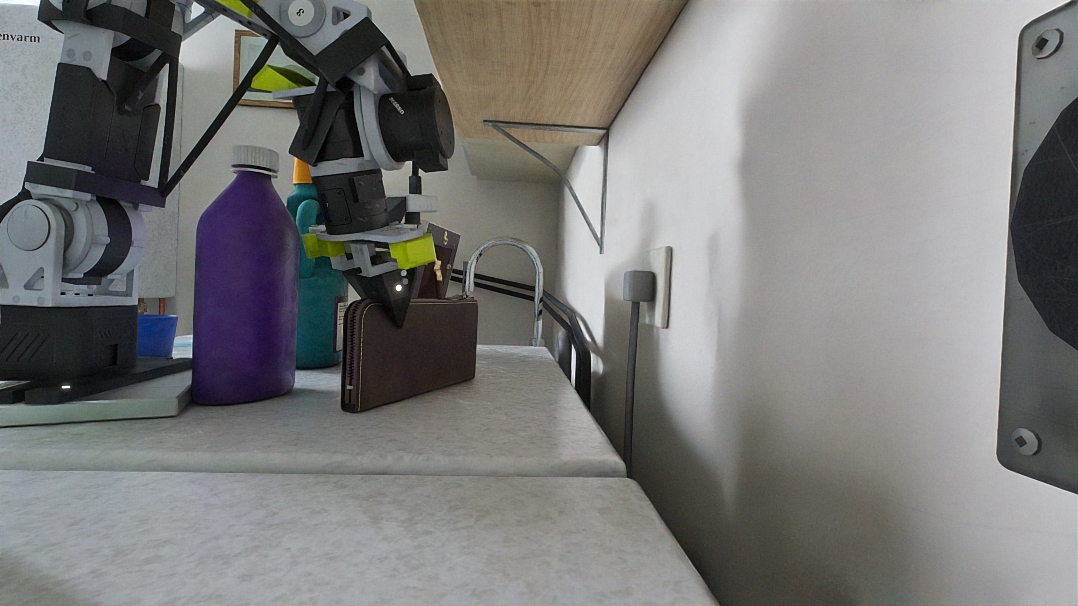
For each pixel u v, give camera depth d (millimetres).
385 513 245
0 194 1281
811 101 274
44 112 1286
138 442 333
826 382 251
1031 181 97
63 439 332
